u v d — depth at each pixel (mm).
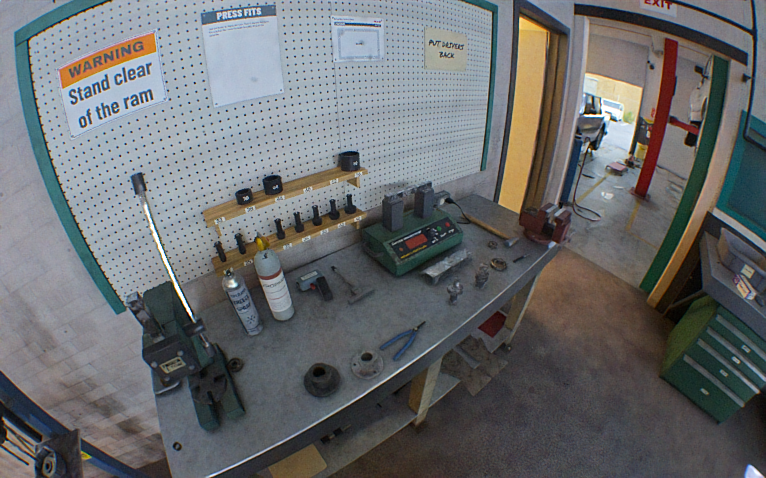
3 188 319
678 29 827
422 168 1267
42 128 353
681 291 1535
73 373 647
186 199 730
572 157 2936
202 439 557
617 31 5170
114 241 626
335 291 1013
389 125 1046
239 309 777
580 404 1340
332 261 1156
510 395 1484
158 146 609
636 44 4831
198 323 535
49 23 219
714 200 1133
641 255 2491
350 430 1195
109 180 553
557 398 1410
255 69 668
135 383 860
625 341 1642
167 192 683
